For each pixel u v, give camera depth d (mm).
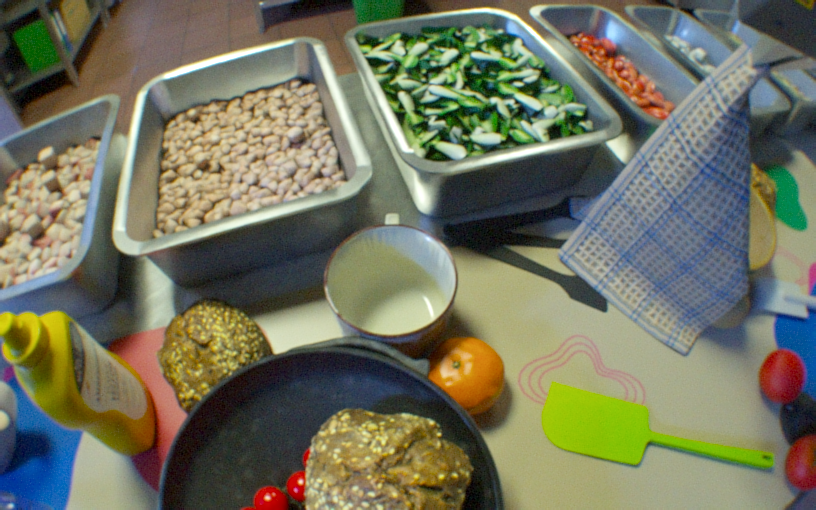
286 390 346
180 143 538
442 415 326
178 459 292
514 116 524
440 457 275
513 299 452
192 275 444
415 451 275
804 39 154
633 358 410
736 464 335
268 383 343
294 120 557
